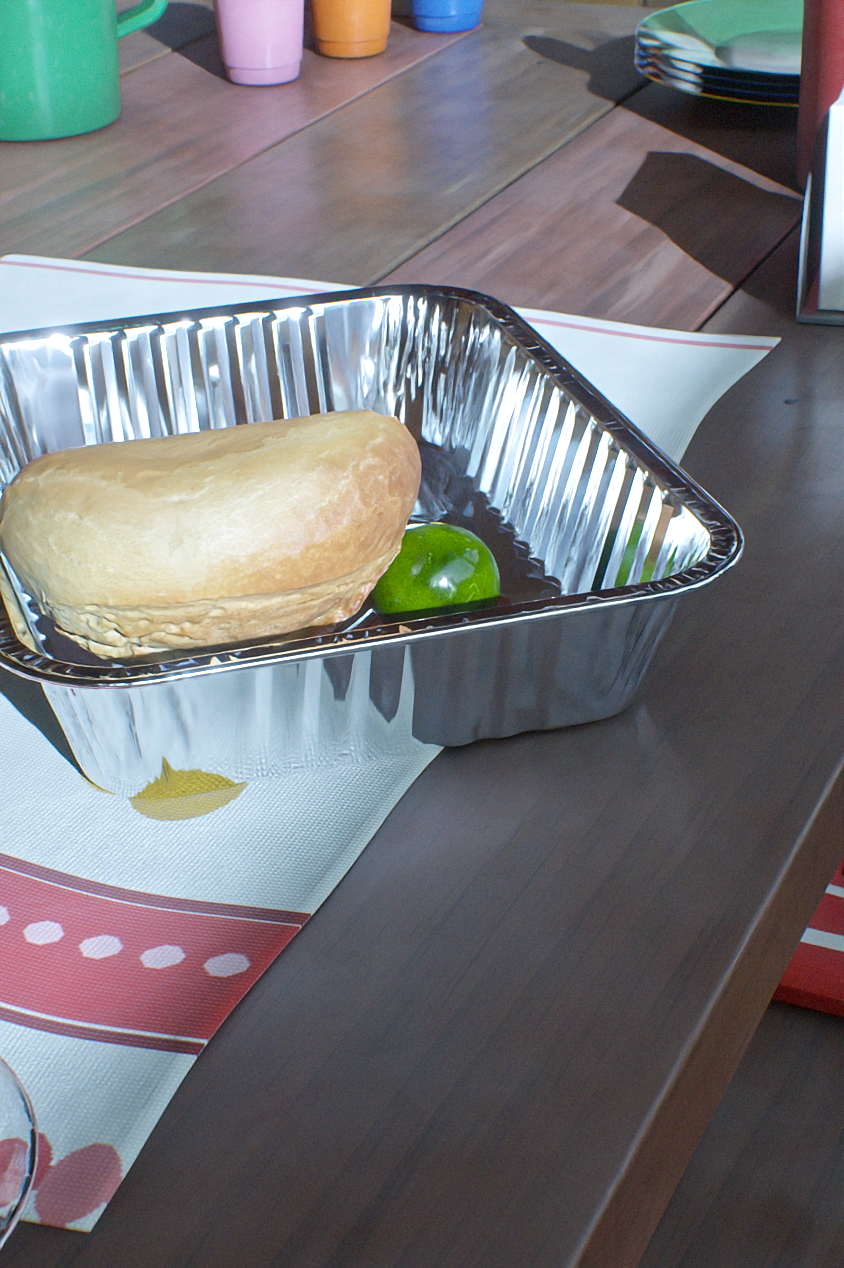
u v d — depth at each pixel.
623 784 0.766
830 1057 1.124
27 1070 0.637
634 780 0.768
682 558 0.806
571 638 0.764
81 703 0.728
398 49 1.693
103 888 0.716
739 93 1.508
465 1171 0.597
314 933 0.693
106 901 0.710
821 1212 1.027
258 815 0.752
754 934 0.691
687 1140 0.655
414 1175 0.596
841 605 0.878
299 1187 0.593
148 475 0.774
